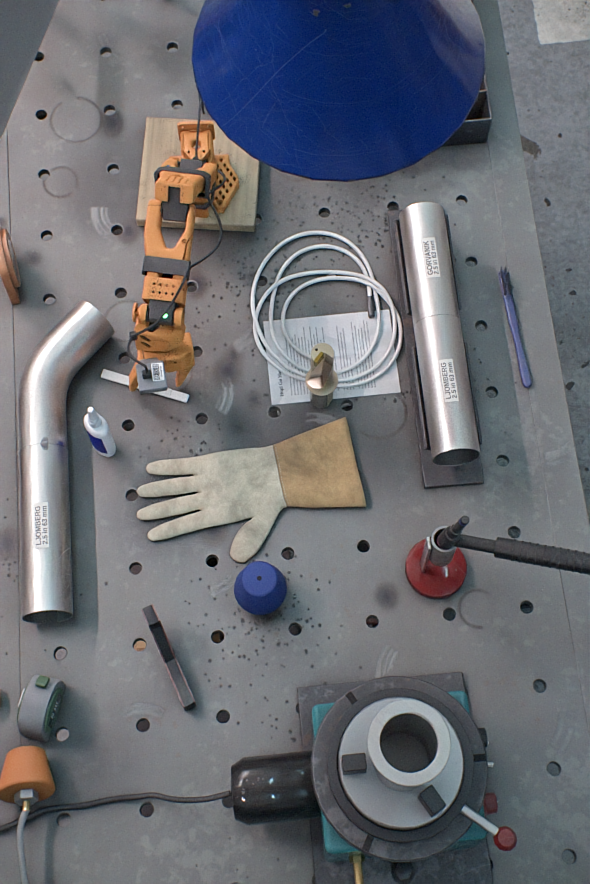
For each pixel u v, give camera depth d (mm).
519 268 1952
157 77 2068
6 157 2017
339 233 1972
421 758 1527
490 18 2106
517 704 1727
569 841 1668
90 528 1810
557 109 3091
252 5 1330
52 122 2039
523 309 1928
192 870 1655
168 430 1861
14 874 1654
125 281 1944
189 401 1877
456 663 1745
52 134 2031
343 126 1344
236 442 1855
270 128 1364
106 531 1809
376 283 1928
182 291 1726
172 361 1786
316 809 1595
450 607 1772
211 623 1763
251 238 1969
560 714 1722
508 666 1744
